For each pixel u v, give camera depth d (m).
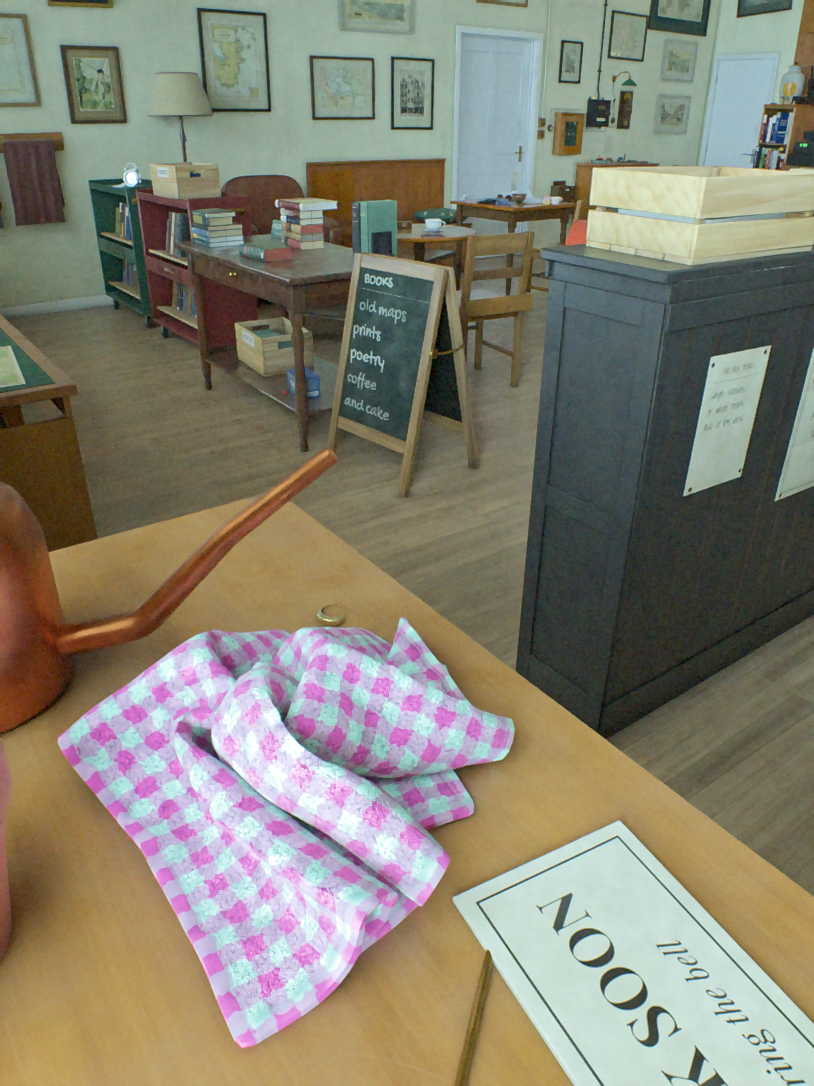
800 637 2.264
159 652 0.535
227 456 3.429
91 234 5.867
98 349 4.982
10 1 4.990
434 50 6.874
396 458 3.420
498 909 0.358
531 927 0.350
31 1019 0.313
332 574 0.627
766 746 1.869
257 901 0.359
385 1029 0.313
